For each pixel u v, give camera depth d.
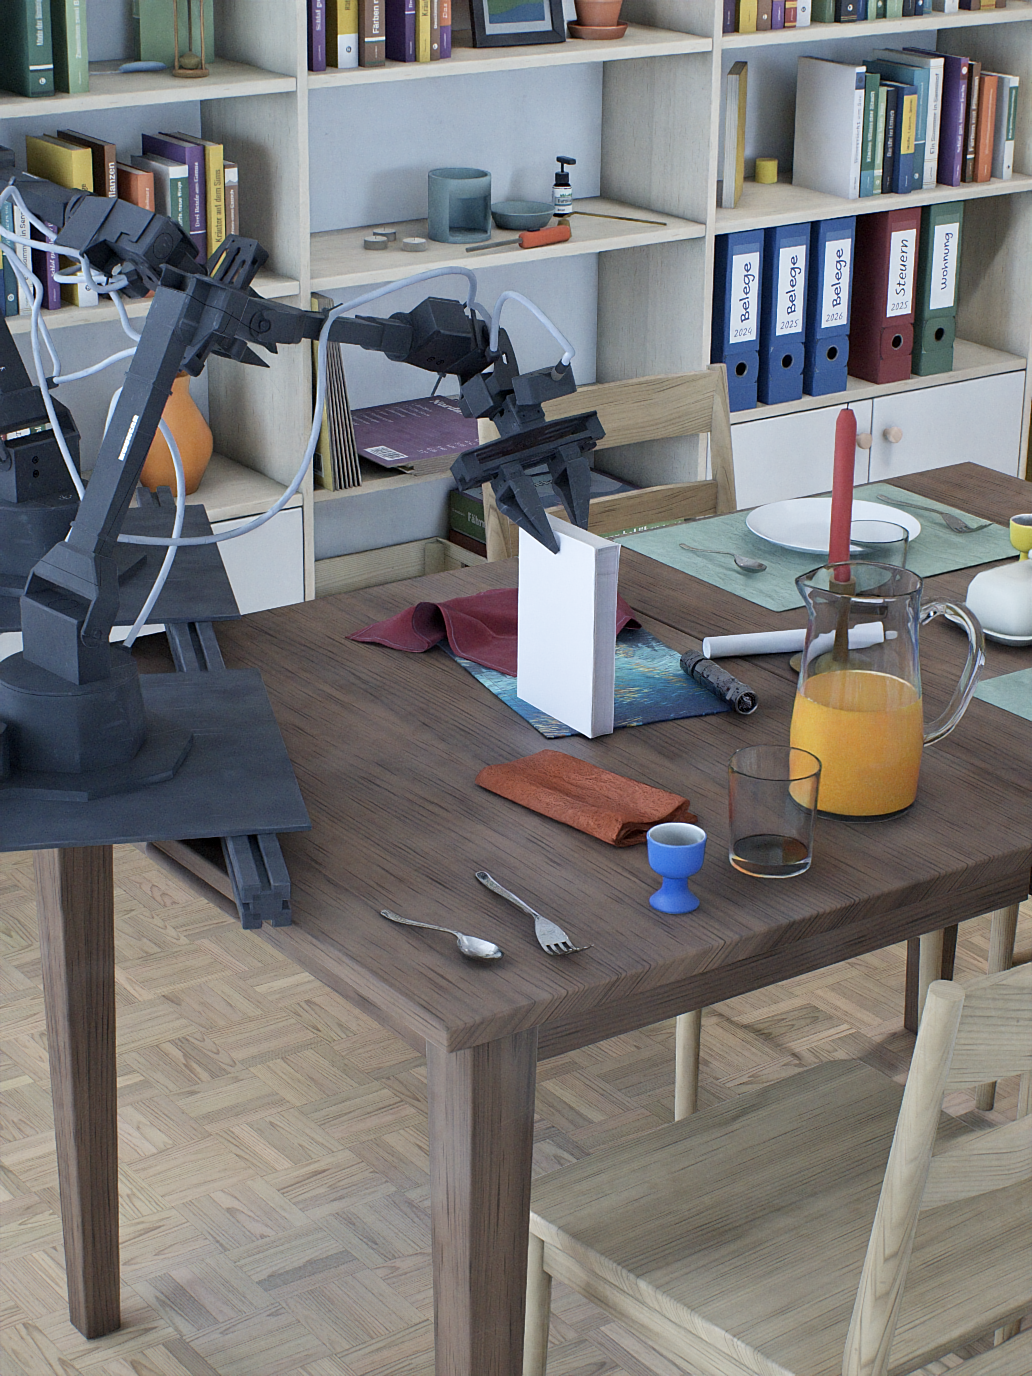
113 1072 2.937
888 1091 2.633
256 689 2.654
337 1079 3.584
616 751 2.644
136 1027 3.709
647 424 3.608
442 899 2.337
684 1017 3.312
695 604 3.036
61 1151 2.973
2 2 4.031
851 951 2.473
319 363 2.536
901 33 5.288
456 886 2.361
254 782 2.445
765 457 5.000
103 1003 2.901
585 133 4.934
